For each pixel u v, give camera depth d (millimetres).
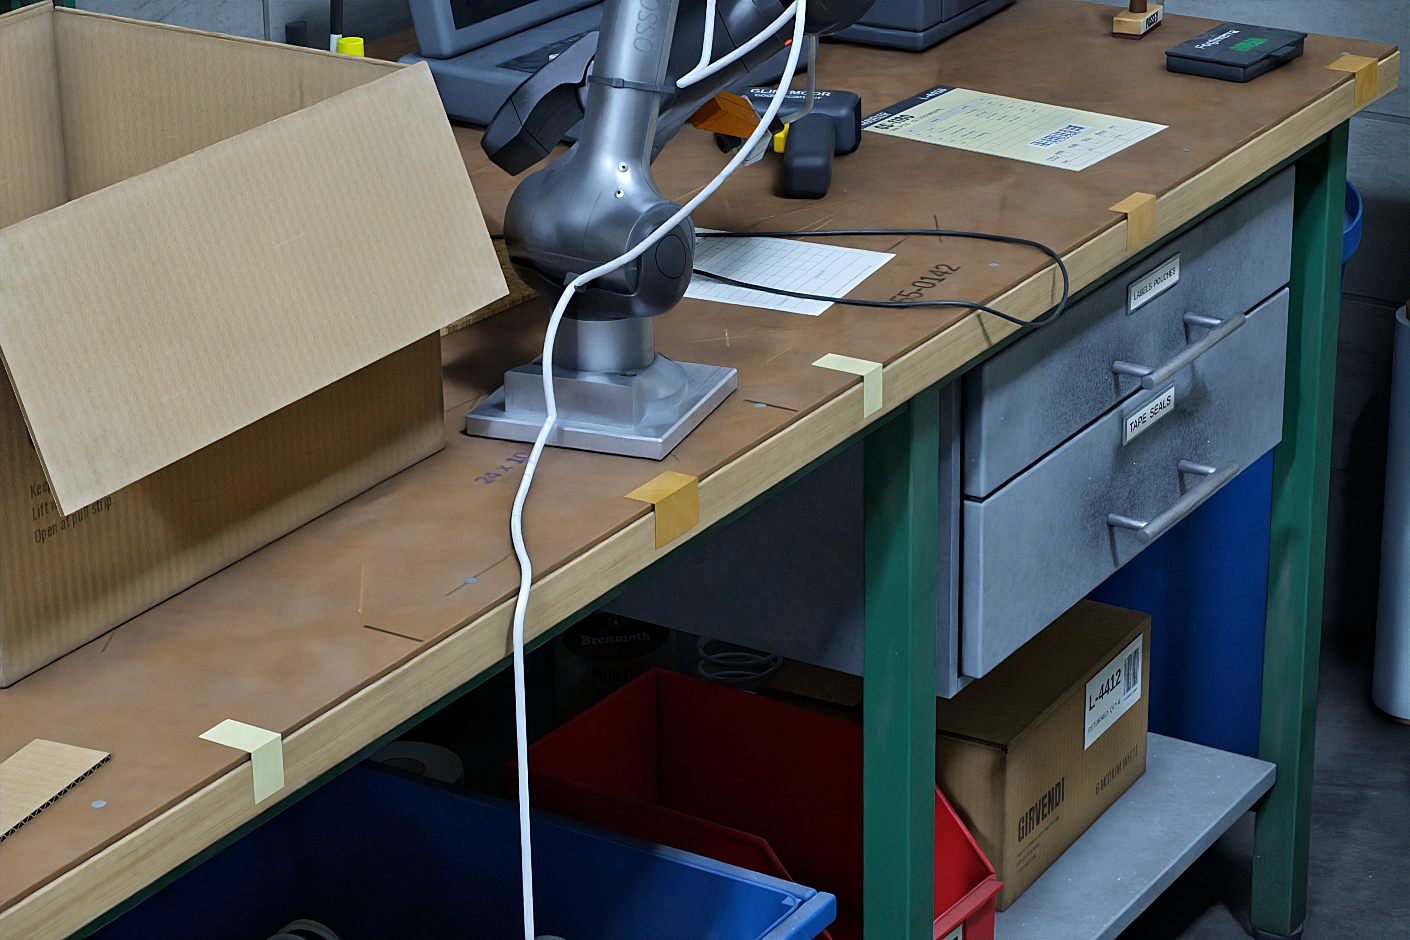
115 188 1886
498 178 2712
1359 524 3864
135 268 1888
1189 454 2888
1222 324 2792
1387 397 3794
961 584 2630
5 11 2714
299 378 1972
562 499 2121
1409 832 3519
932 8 3007
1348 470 3849
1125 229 2612
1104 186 2670
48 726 1848
